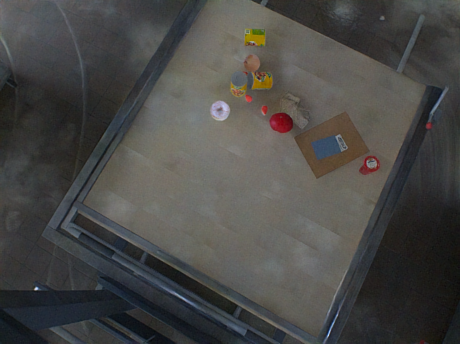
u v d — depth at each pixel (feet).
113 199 6.046
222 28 6.728
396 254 8.763
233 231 5.936
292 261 5.836
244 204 6.031
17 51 9.920
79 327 8.396
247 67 6.379
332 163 6.169
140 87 6.418
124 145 6.245
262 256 5.852
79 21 10.109
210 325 5.580
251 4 6.838
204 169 6.157
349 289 5.695
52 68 9.799
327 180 6.120
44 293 3.381
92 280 8.624
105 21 10.105
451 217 8.953
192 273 5.554
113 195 6.060
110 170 6.151
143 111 6.378
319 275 5.791
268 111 6.382
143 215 5.990
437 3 10.282
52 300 3.318
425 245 8.808
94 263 5.774
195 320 5.595
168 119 6.348
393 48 9.941
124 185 6.097
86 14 10.157
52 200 9.030
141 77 6.459
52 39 9.991
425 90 6.460
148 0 10.249
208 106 6.401
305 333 5.538
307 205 6.029
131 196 6.057
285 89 6.471
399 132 6.303
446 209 8.996
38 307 2.958
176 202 6.036
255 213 5.999
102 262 5.777
